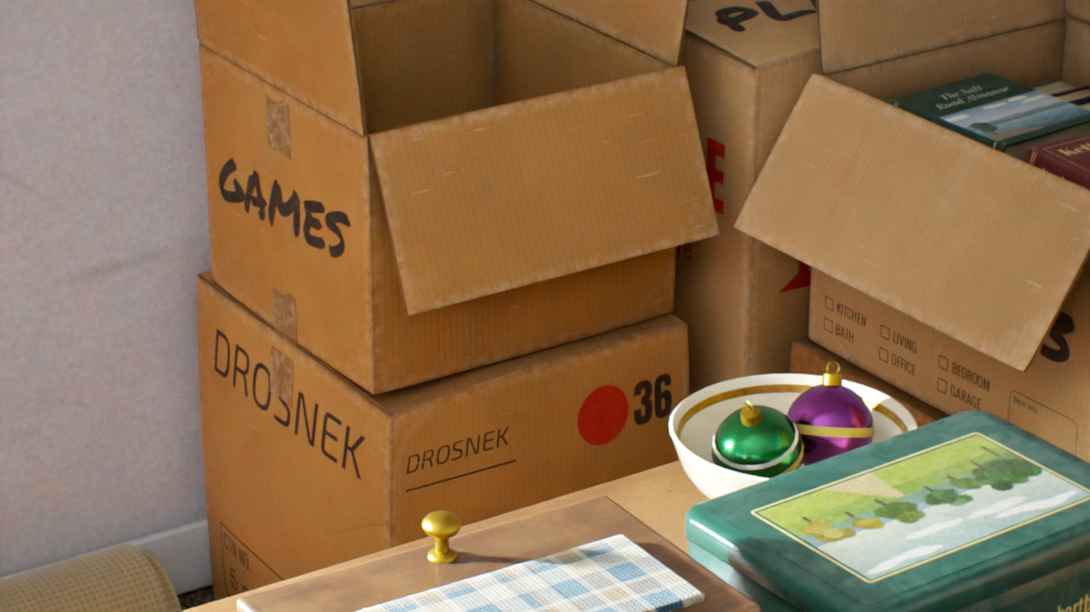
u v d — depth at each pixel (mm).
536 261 2945
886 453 1892
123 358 3311
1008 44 3173
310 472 3113
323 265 2999
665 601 1647
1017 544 1777
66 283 3237
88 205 3219
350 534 3072
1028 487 1847
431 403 2994
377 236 2907
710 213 3055
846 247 2911
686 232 3039
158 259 3294
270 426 3171
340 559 3100
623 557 1695
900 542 1780
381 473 3003
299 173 2996
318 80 2910
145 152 3238
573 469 3107
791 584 1744
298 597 1662
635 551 1701
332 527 3099
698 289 3215
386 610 1638
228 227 3171
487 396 3021
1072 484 1850
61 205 3200
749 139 3087
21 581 3171
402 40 3277
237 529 3310
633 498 2023
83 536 3361
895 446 1901
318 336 3042
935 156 2868
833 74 3040
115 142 3212
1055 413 2836
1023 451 1893
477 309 3007
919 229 2851
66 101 3160
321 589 1671
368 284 2927
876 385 3044
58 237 3211
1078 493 1839
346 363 3003
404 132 2874
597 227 2984
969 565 1753
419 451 3001
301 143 2978
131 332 3306
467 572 1690
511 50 3319
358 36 3242
